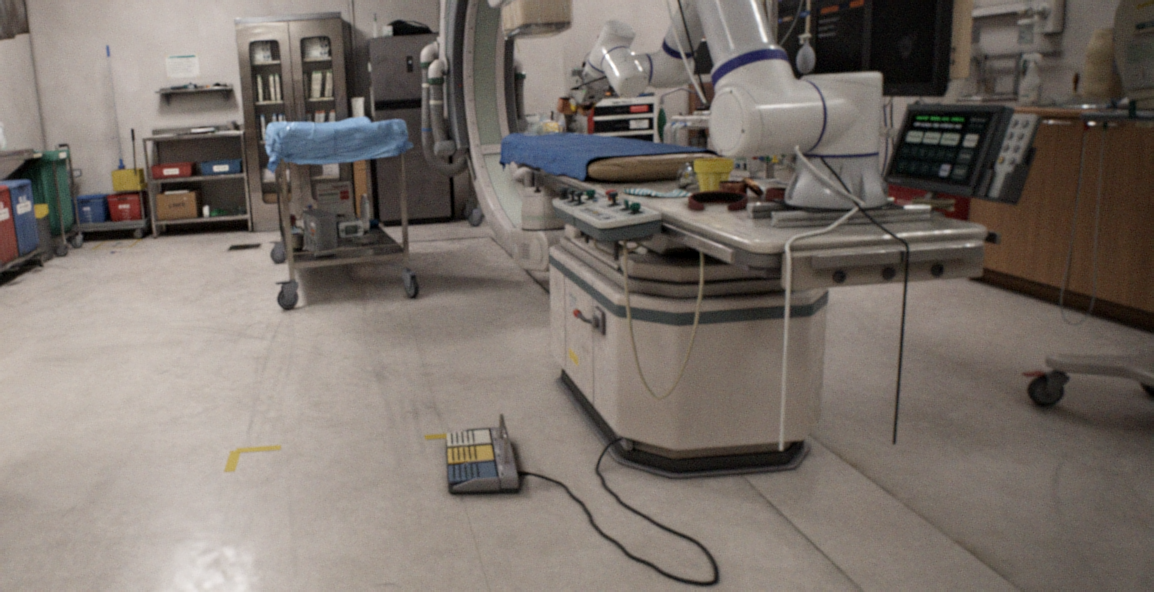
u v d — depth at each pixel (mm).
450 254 5523
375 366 3305
